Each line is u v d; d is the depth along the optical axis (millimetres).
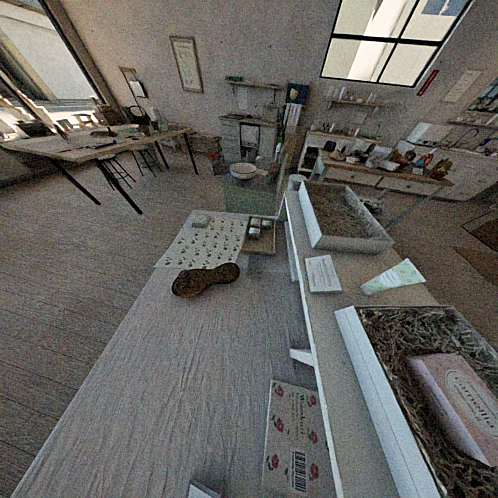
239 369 346
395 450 158
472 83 1909
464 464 153
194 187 2303
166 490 235
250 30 1998
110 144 1321
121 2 2068
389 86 2097
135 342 364
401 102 2189
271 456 259
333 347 240
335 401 197
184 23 2084
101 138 1440
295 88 2277
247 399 313
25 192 1834
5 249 1250
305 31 1903
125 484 236
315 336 249
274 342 390
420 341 232
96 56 2605
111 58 2578
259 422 292
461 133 2291
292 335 405
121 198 1923
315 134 2427
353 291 316
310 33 1906
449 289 1360
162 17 2088
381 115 2347
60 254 1262
